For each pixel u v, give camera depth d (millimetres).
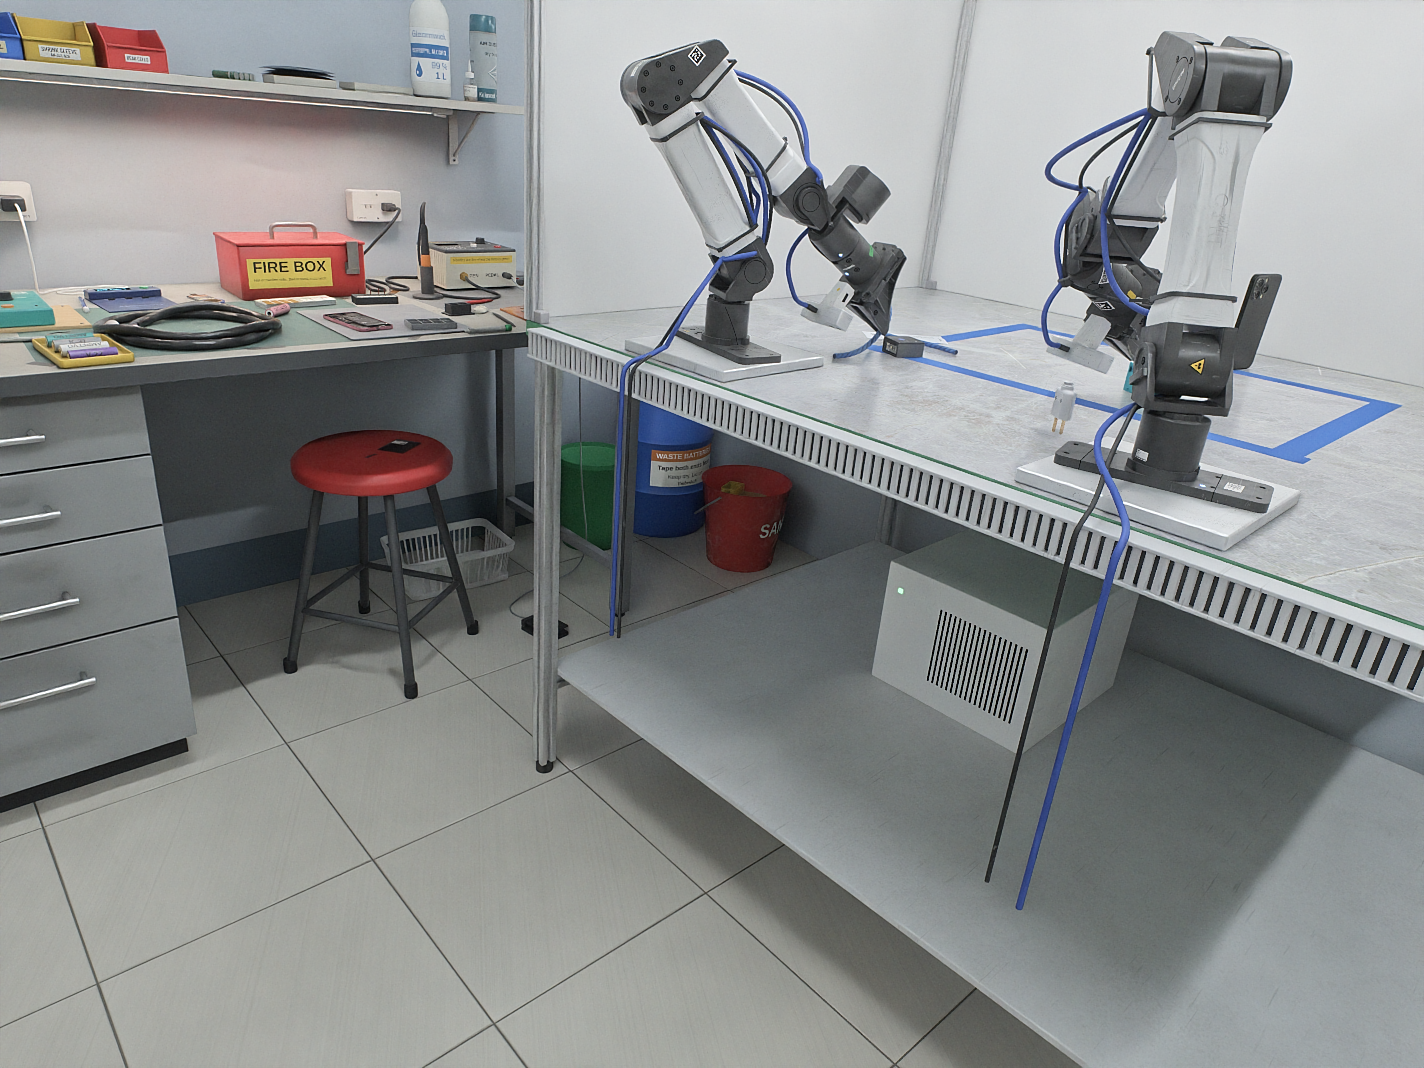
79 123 1850
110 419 1471
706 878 1610
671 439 2788
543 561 1645
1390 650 707
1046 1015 1136
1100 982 1188
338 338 1709
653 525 2895
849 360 1414
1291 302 1695
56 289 1884
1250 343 1581
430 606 2094
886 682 1806
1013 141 2000
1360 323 1627
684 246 1682
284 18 2024
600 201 1525
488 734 1932
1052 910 1295
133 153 1925
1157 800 1540
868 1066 1308
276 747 1838
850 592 2158
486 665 2170
